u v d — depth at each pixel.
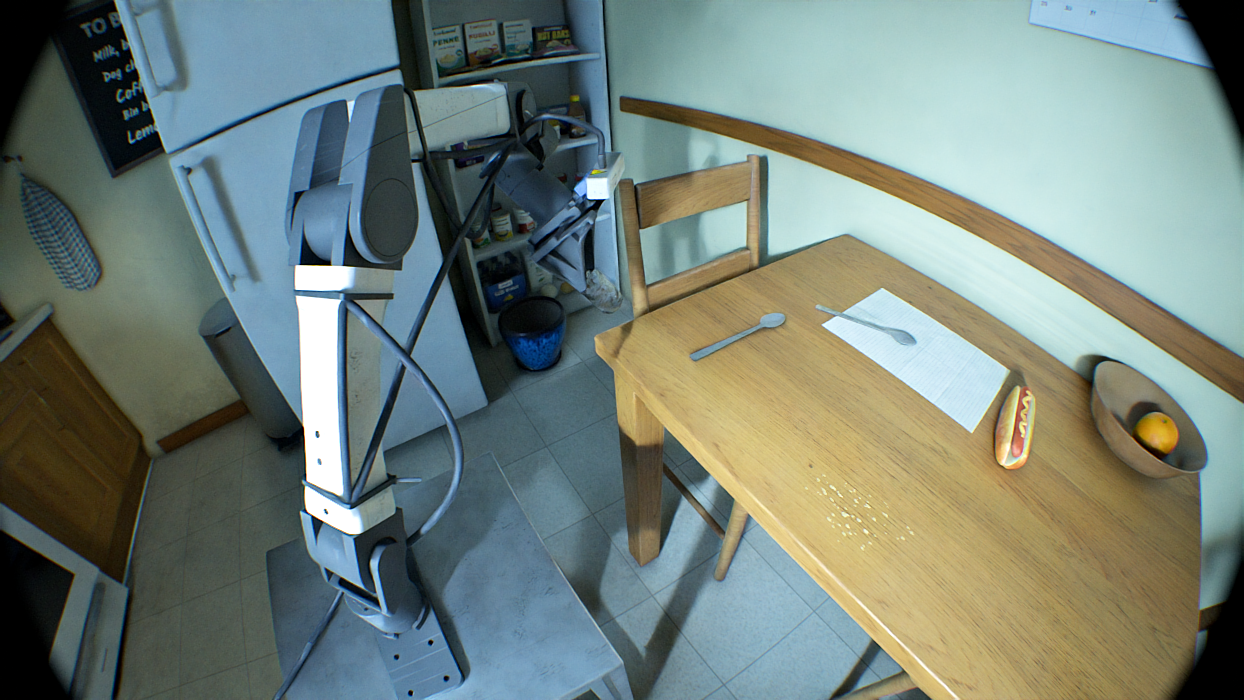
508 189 0.494
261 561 1.042
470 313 2.059
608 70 1.472
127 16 0.363
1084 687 0.201
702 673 0.864
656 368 0.617
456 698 0.300
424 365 1.311
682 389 0.583
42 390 0.714
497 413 1.569
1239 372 0.261
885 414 0.521
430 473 1.363
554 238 0.511
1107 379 0.451
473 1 1.270
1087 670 0.211
